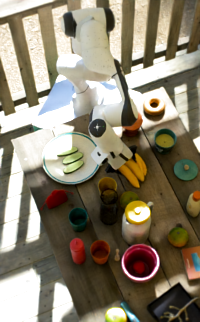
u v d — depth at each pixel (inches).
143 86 137.00
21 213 120.99
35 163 93.63
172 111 98.35
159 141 93.27
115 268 84.69
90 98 101.33
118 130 96.58
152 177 92.09
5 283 113.53
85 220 87.73
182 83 137.28
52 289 112.83
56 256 85.71
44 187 91.44
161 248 86.14
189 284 83.35
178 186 91.24
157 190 90.94
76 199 90.33
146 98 98.38
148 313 81.34
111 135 79.04
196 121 131.86
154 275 79.86
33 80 122.15
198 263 84.02
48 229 87.87
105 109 80.51
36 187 91.46
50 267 115.06
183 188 91.05
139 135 96.04
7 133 130.88
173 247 86.19
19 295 112.49
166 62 140.50
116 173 92.53
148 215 78.94
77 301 82.32
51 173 91.92
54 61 119.39
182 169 92.22
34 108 134.21
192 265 83.88
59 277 114.01
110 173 92.54
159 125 96.97
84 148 94.63
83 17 82.57
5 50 143.01
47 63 119.02
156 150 94.24
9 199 122.64
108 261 85.25
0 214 120.93
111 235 87.27
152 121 97.39
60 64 95.02
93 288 83.23
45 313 110.51
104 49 80.16
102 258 81.40
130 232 81.46
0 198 122.77
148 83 137.40
